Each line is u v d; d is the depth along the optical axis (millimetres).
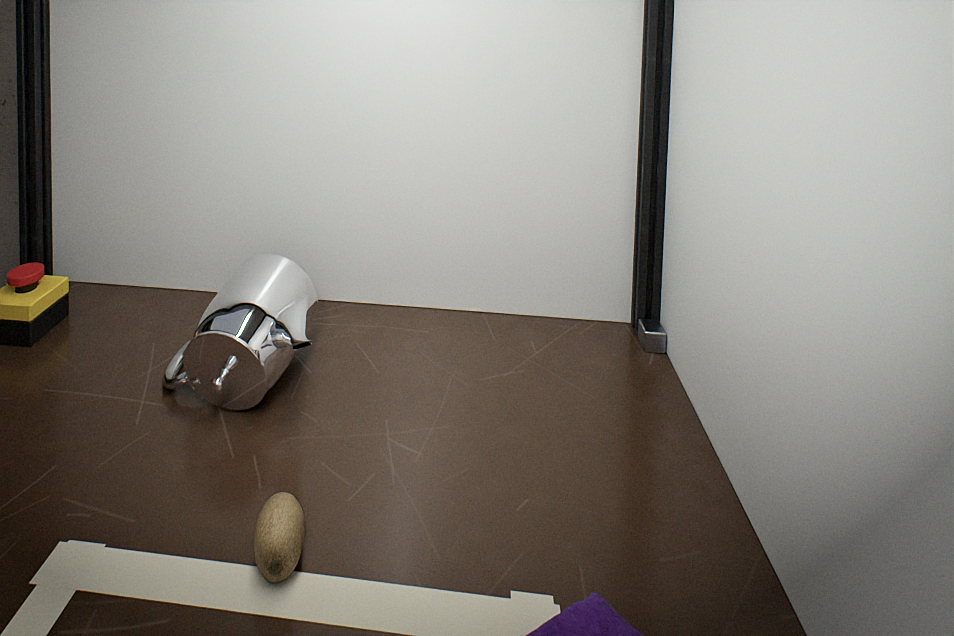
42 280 761
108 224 846
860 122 372
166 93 828
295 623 416
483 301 801
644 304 751
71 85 841
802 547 423
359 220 811
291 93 811
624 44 766
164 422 596
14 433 578
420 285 808
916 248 323
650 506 514
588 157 778
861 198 369
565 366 695
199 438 577
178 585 440
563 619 412
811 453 415
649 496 524
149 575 446
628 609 430
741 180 535
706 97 621
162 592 435
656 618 425
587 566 461
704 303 611
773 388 469
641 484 536
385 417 610
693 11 665
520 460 560
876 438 350
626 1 763
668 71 733
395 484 531
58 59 840
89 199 847
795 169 446
